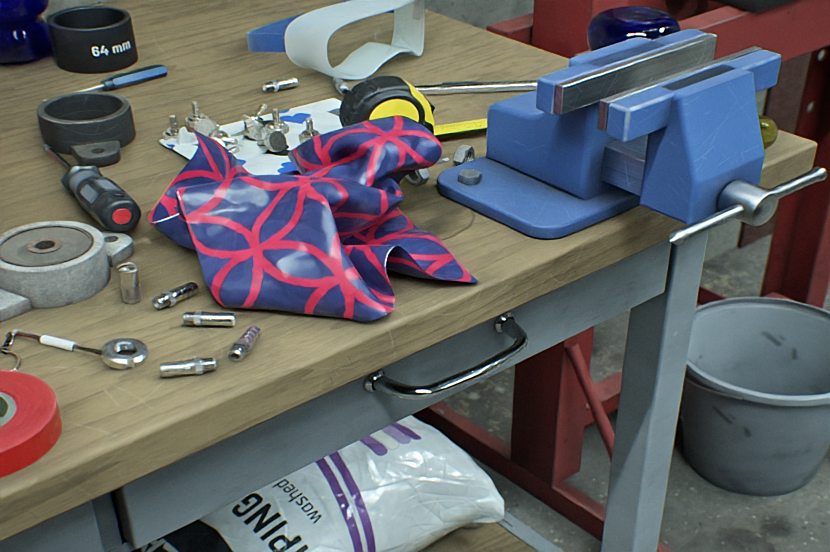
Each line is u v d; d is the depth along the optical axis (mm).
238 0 1379
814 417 1778
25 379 712
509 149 957
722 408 1804
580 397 1787
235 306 802
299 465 892
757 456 1843
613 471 1306
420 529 1435
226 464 840
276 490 1387
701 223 817
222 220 817
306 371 762
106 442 690
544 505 1895
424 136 891
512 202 918
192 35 1278
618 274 1046
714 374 2020
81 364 757
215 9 1351
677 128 821
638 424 1240
